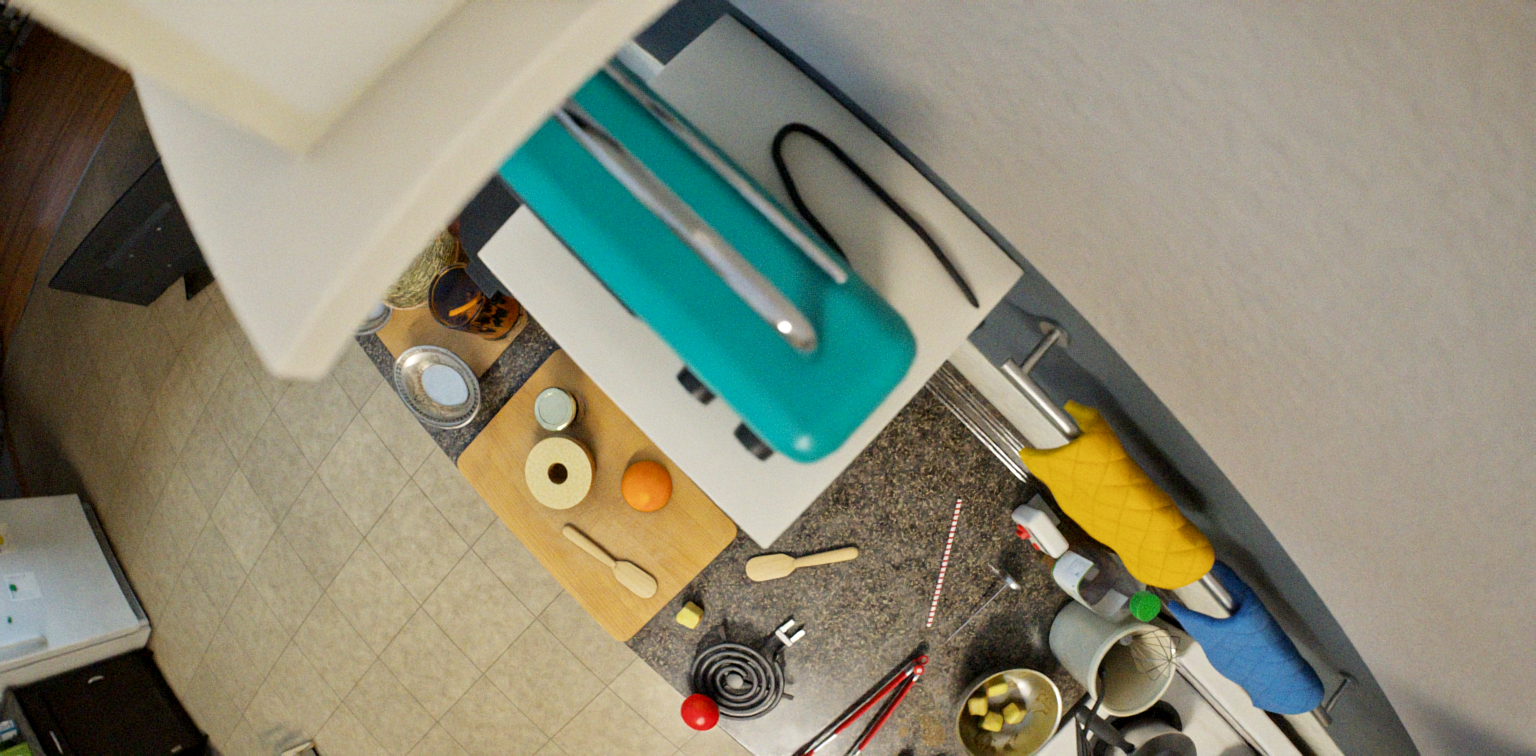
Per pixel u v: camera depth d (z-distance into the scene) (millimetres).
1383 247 162
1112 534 479
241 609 1755
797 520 894
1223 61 169
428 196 132
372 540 1782
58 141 1924
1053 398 601
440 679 1748
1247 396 309
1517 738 201
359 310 138
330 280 125
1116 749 822
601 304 427
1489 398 147
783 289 271
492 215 648
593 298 427
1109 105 235
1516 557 163
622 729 1742
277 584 1766
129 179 1891
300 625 1755
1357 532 291
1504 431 146
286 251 126
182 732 1567
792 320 238
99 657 1397
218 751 1698
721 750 1738
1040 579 887
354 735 1725
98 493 1779
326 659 1747
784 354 269
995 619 883
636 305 279
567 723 1742
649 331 426
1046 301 442
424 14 123
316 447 1805
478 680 1750
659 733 1741
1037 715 841
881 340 270
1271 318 246
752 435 352
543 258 430
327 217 126
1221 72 174
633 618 864
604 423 886
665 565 871
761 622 883
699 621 856
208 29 79
